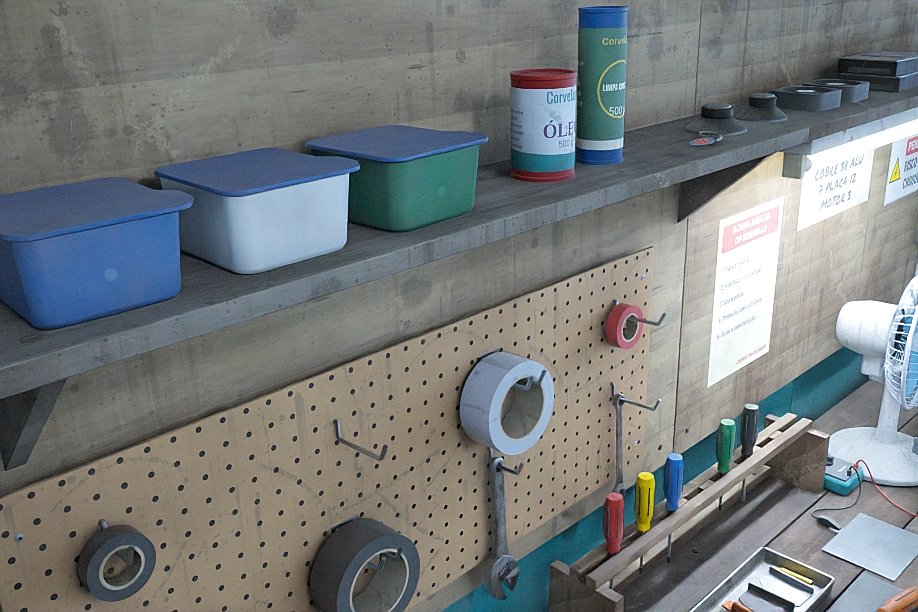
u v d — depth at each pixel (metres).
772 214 1.589
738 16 1.364
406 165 0.773
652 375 1.436
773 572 1.462
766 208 1.568
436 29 0.961
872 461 1.742
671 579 1.470
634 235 1.309
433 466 1.089
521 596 1.366
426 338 1.029
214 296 0.663
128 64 0.743
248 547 0.921
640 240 1.323
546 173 0.966
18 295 0.608
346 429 0.976
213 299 0.657
